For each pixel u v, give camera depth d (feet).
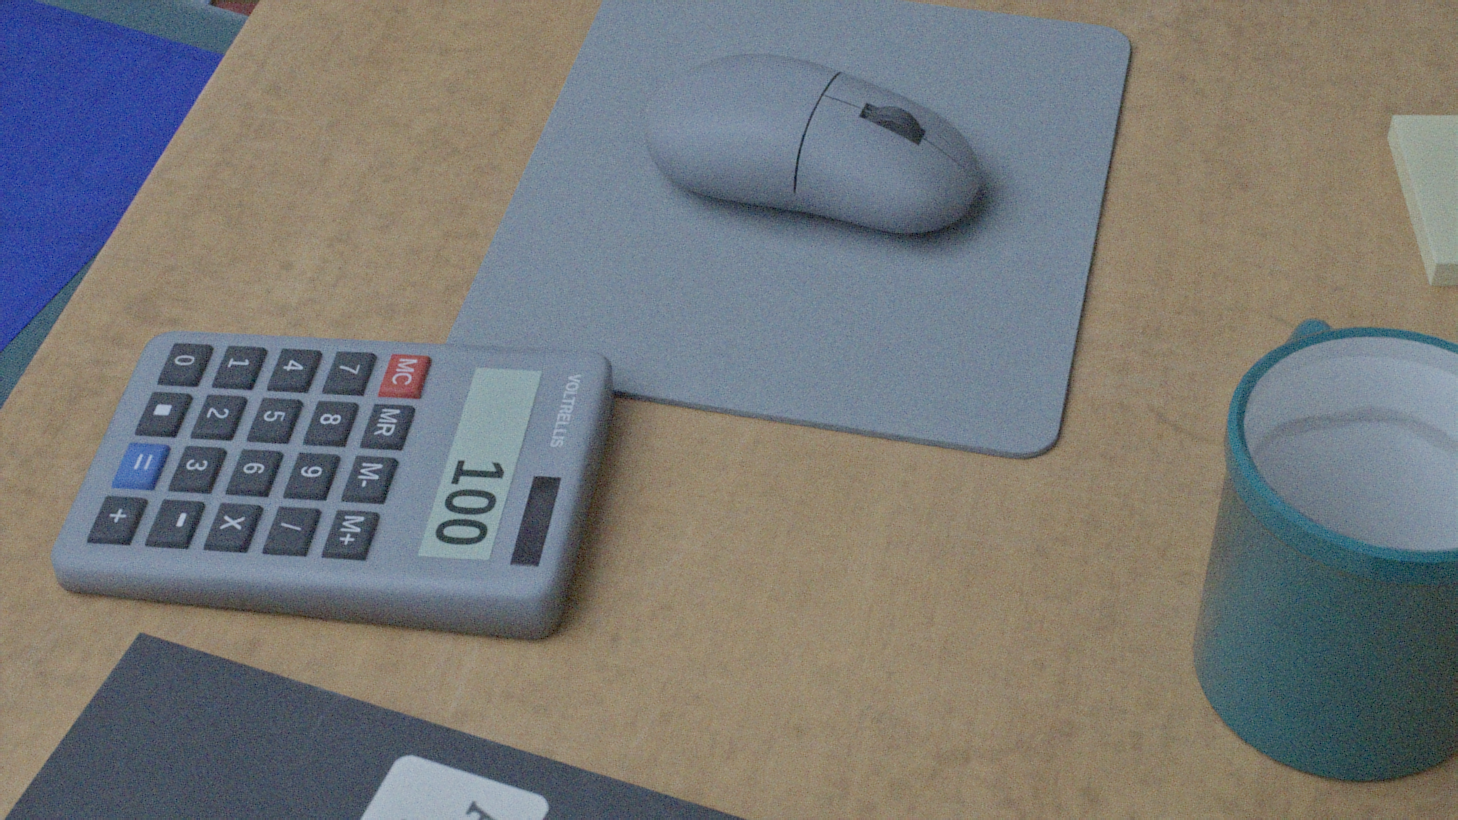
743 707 2.151
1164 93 2.784
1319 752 2.063
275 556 2.218
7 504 2.340
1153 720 2.135
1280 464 2.136
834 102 2.564
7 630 2.226
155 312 2.536
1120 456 2.368
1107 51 2.827
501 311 2.516
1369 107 2.760
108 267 2.588
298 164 2.710
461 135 2.744
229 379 2.383
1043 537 2.293
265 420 2.337
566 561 2.214
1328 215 2.625
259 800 2.012
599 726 2.138
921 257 2.569
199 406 2.370
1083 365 2.461
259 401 2.370
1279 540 1.936
